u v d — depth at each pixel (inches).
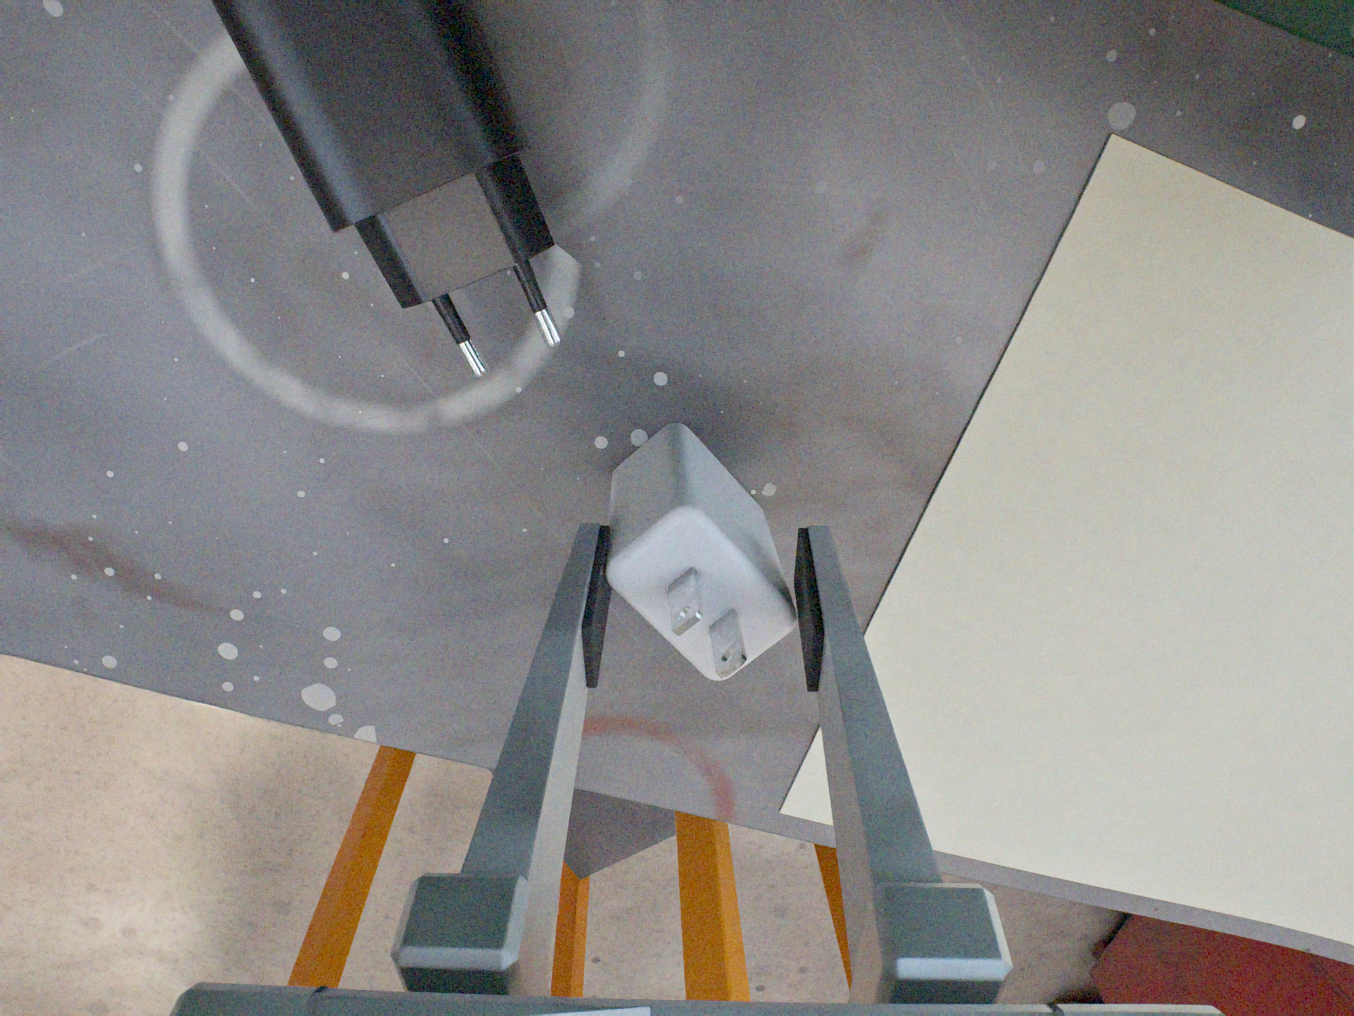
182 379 7.96
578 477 8.56
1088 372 8.38
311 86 6.05
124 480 8.32
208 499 8.45
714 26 7.05
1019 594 9.36
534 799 4.77
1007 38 7.20
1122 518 9.05
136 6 6.75
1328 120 7.59
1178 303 8.15
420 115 6.16
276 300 7.72
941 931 3.99
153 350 7.84
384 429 8.26
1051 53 7.26
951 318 8.13
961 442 8.60
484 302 7.83
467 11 6.27
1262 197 7.83
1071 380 8.40
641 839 41.65
